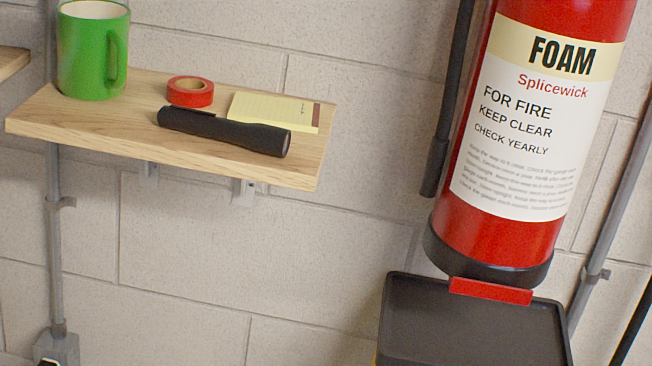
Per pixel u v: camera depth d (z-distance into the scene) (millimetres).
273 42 865
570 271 961
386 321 904
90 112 765
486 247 766
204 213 987
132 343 1115
